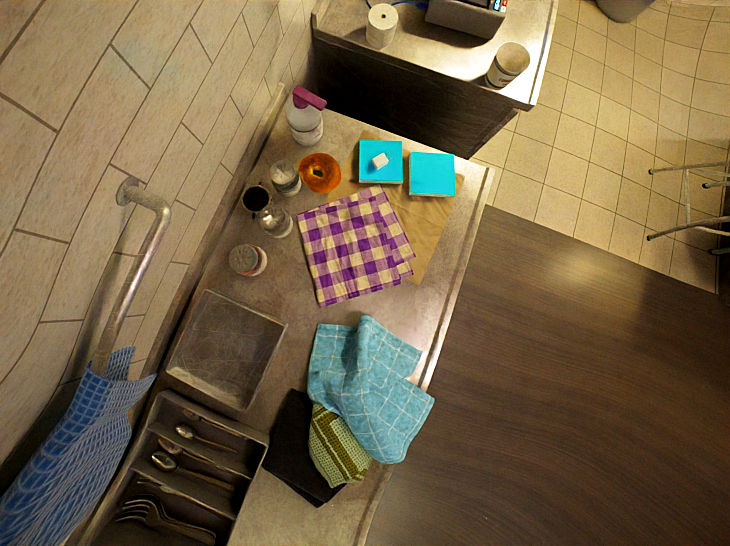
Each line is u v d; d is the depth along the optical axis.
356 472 0.724
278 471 0.737
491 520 1.484
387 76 1.143
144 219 0.603
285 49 0.927
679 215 1.843
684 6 2.199
